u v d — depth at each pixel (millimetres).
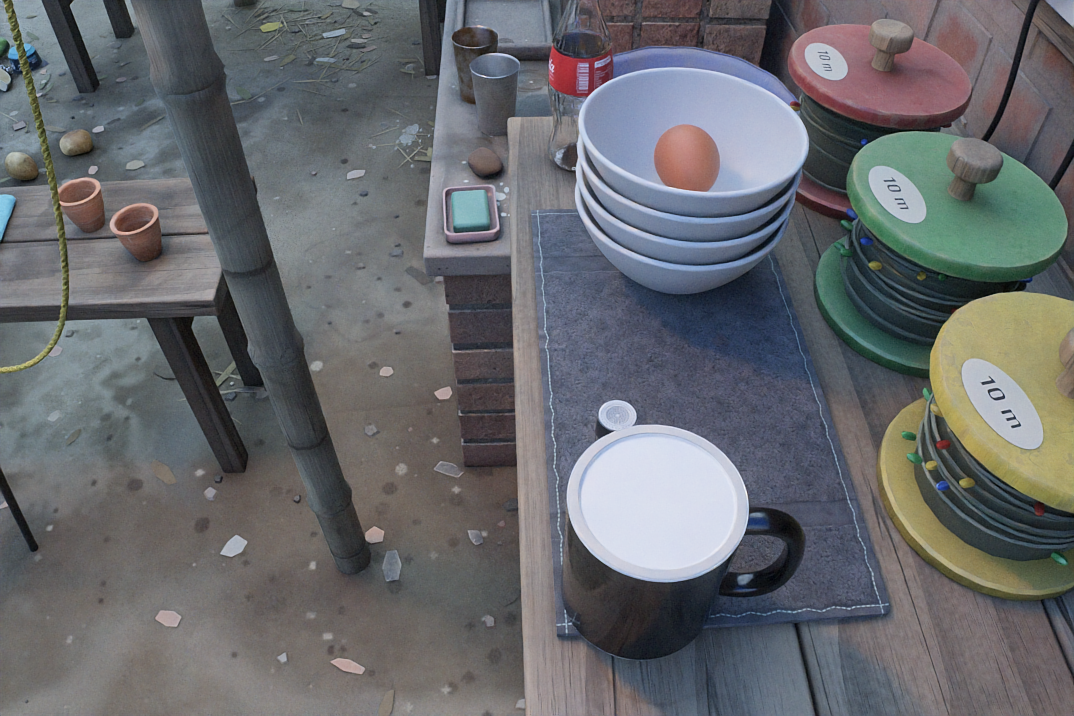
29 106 2232
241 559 1308
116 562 1295
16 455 1429
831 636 426
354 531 1219
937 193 516
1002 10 723
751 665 415
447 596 1276
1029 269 472
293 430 996
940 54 645
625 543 353
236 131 706
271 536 1338
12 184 1980
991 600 439
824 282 591
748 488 482
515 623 1248
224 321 1416
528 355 556
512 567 1312
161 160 2045
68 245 1142
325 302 1705
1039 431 387
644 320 573
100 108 2218
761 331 568
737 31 1289
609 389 531
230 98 2244
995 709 398
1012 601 438
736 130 572
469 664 1203
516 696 1172
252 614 1245
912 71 623
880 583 442
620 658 417
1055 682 406
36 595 1249
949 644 422
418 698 1166
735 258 534
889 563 455
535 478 491
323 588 1279
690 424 514
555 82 635
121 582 1272
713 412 520
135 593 1260
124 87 2294
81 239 1158
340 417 1507
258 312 837
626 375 540
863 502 482
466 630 1239
